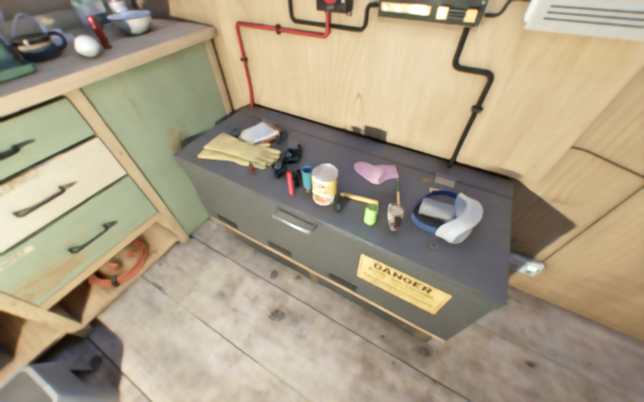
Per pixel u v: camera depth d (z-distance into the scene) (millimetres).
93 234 929
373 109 906
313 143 981
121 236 1025
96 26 805
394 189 803
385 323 1069
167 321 1090
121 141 911
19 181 709
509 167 802
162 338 1045
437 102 781
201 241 1367
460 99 743
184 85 1045
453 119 791
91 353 1012
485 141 786
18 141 680
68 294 1100
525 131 714
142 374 961
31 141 702
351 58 825
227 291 1176
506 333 1036
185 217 1298
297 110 1090
